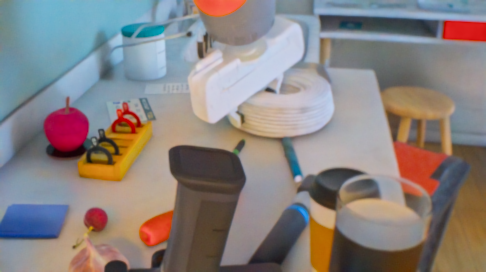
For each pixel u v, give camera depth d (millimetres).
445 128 1876
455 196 1477
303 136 793
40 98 885
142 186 704
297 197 594
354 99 907
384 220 365
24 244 608
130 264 559
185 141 815
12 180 751
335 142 765
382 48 2473
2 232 626
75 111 799
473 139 2461
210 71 723
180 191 334
